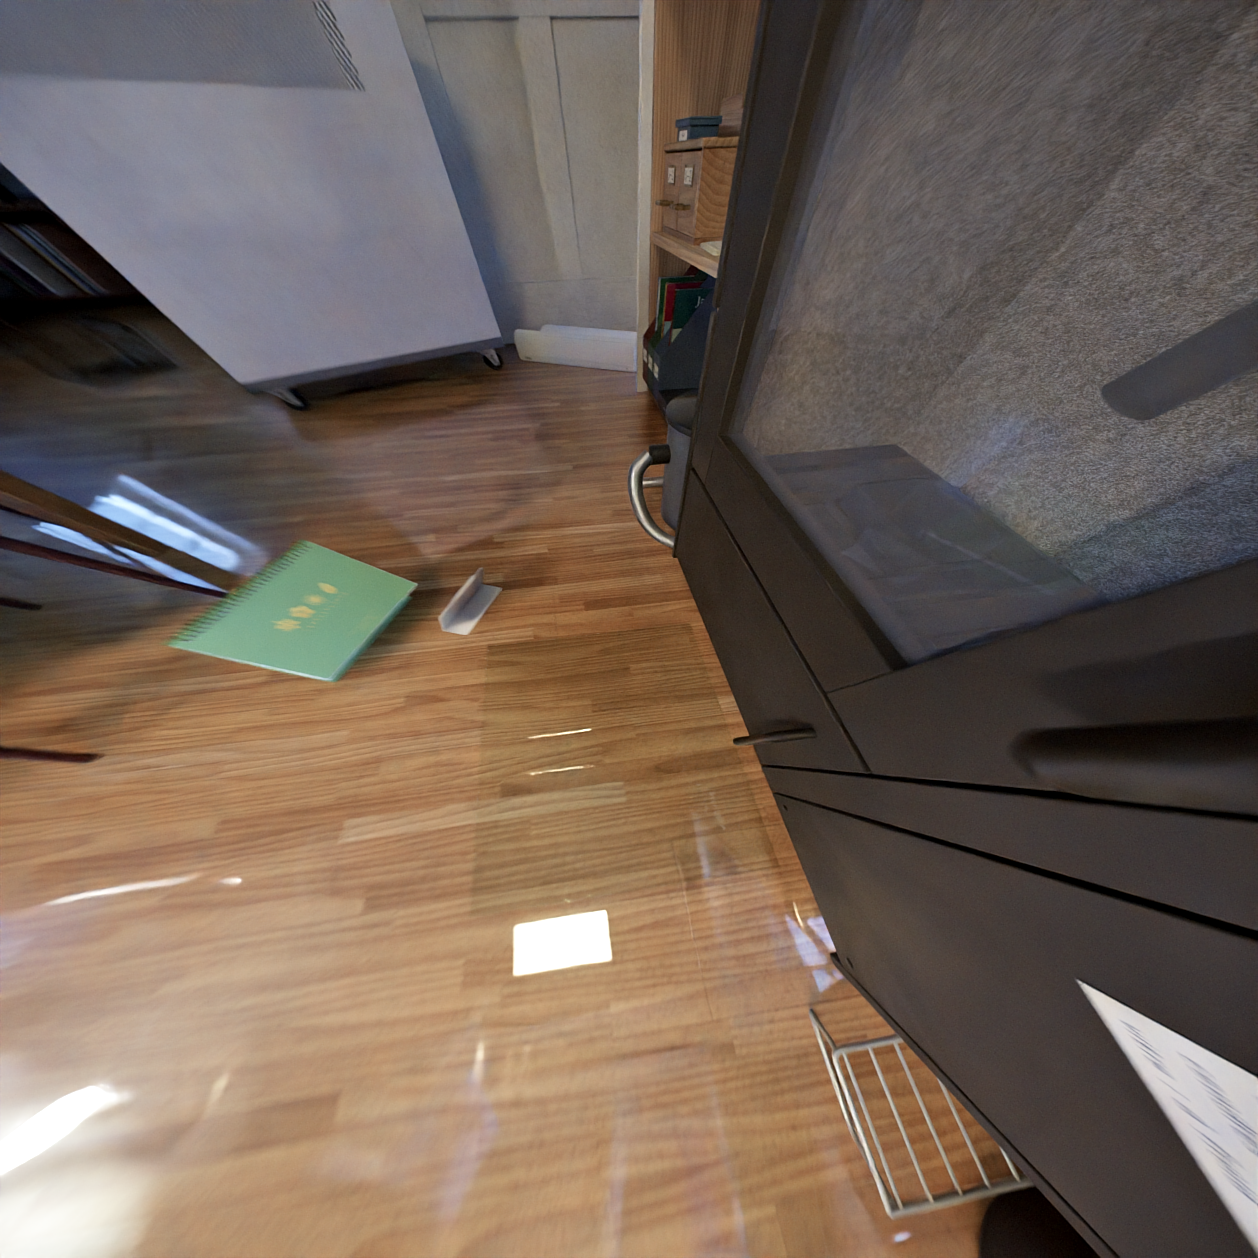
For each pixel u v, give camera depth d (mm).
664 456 626
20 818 461
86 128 684
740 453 323
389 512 857
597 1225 275
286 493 918
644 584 693
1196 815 91
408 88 818
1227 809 60
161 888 412
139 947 381
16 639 642
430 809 457
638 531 793
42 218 2095
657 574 709
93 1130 308
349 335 1107
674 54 623
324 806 462
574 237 1332
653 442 1043
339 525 830
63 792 479
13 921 397
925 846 185
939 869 179
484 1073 323
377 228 962
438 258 1067
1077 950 124
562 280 1446
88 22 617
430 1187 287
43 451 1090
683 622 634
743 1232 272
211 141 754
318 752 505
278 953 376
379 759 497
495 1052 330
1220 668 82
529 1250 270
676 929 381
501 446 1048
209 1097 318
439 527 817
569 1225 276
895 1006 244
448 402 1254
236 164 789
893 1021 250
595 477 934
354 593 535
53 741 524
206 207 812
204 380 1442
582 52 991
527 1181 288
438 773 484
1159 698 93
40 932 390
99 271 2220
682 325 856
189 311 918
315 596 503
